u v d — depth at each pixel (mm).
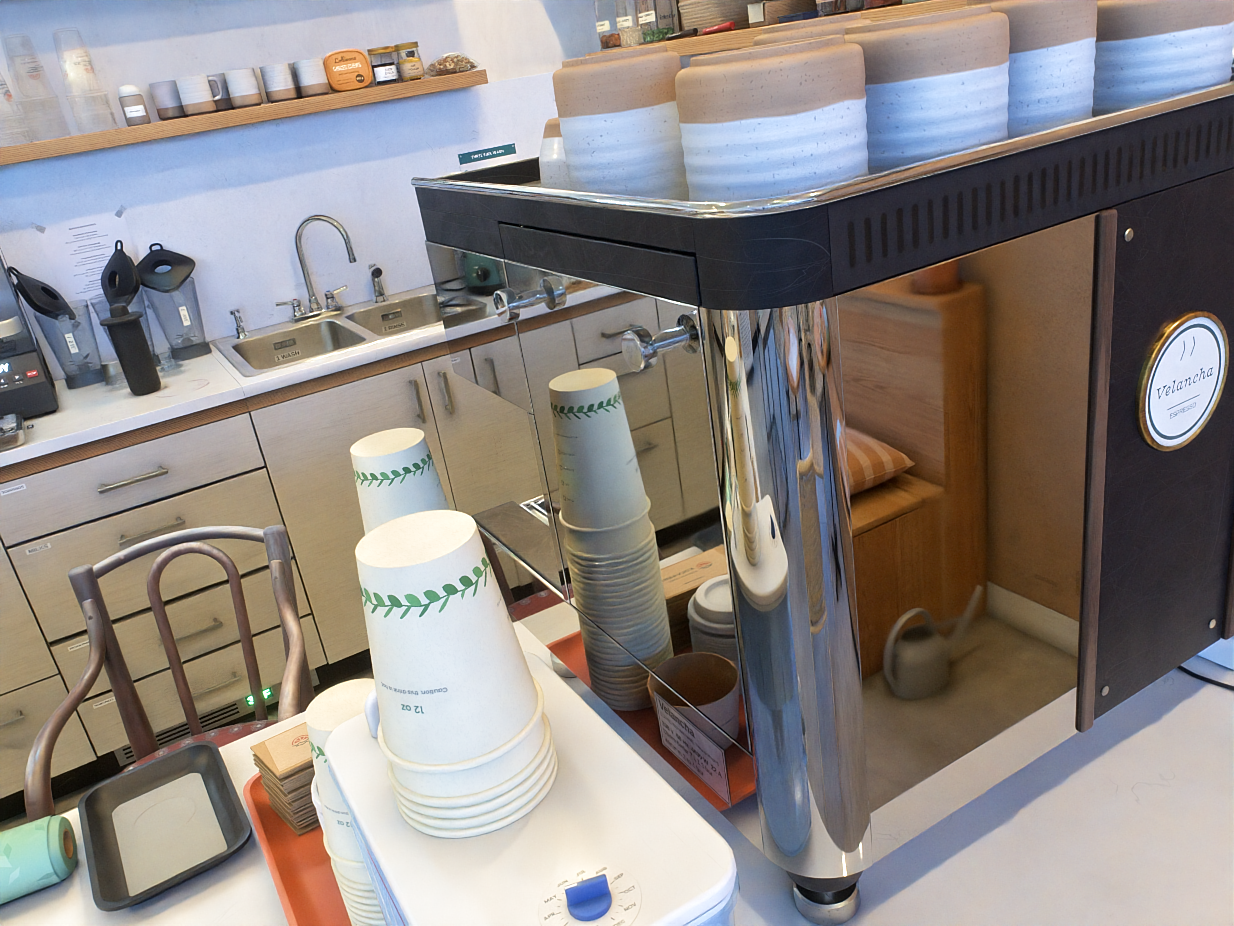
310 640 2687
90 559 2351
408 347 2581
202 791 986
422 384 2649
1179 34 625
